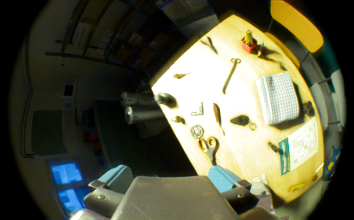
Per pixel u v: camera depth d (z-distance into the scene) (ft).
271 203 0.401
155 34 3.914
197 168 1.459
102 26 2.597
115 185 0.181
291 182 0.449
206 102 1.381
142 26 3.740
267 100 0.735
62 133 2.372
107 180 0.169
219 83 1.260
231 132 1.179
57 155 1.987
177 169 4.615
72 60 2.817
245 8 2.081
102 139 3.301
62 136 2.309
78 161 3.008
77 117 3.251
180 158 4.500
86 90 3.716
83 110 4.022
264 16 1.653
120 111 4.996
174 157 4.705
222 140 1.248
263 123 0.922
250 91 1.019
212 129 1.335
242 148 1.077
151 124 4.175
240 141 1.101
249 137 1.030
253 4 1.696
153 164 4.555
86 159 3.355
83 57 2.446
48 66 1.614
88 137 3.477
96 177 3.201
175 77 1.590
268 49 0.768
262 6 1.427
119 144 3.909
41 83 1.645
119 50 3.505
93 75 4.693
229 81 1.177
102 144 3.182
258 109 0.965
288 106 0.576
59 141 2.043
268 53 0.783
